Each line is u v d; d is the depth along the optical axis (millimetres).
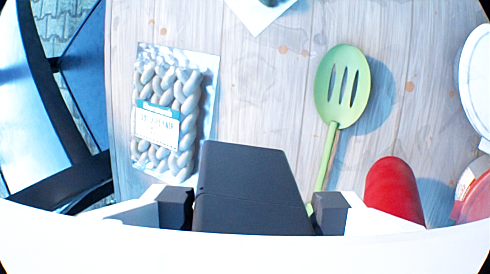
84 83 1136
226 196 94
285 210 93
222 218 84
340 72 332
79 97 1172
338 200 92
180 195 93
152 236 51
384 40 305
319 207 91
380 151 341
